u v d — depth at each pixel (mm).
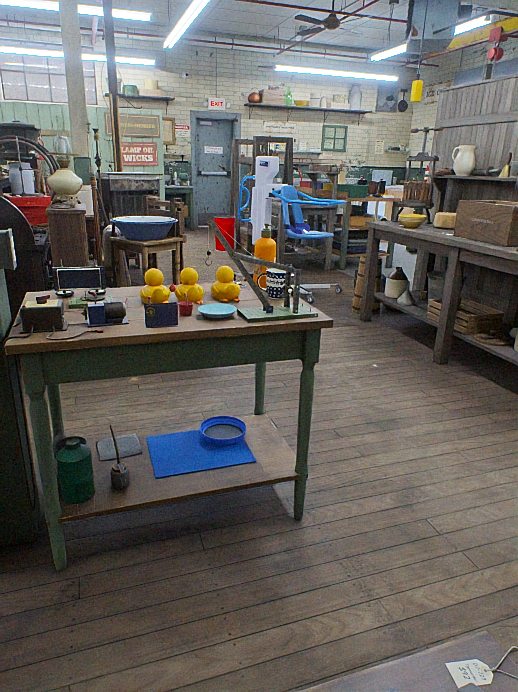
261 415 2064
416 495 1903
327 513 1791
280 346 1493
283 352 1504
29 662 1232
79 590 1442
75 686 1179
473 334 3094
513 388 2869
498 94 3371
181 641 1297
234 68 8995
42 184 4014
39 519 1722
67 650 1265
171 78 8721
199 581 1484
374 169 10538
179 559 1565
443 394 2767
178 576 1500
